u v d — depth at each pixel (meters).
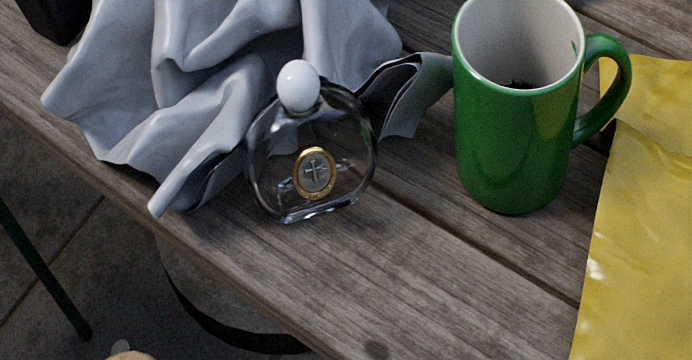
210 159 0.516
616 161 0.508
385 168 0.562
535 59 0.534
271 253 0.535
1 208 1.145
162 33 0.526
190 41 0.538
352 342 0.496
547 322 0.489
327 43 0.517
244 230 0.546
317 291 0.517
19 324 1.421
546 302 0.496
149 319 1.405
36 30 0.671
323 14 0.520
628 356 0.458
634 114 0.559
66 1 0.636
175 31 0.523
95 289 1.447
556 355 0.477
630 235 0.494
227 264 0.533
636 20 0.614
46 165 1.615
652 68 0.580
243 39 0.536
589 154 0.551
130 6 0.555
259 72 0.554
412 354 0.488
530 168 0.497
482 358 0.481
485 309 0.498
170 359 1.360
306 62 0.480
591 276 0.490
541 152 0.489
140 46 0.579
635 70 0.576
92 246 1.497
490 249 0.523
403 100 0.528
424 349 0.488
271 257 0.533
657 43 0.600
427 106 0.559
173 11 0.524
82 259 1.484
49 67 0.650
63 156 0.609
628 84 0.503
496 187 0.514
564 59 0.511
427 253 0.523
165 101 0.548
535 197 0.518
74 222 1.532
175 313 1.406
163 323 1.398
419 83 0.521
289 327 0.519
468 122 0.495
